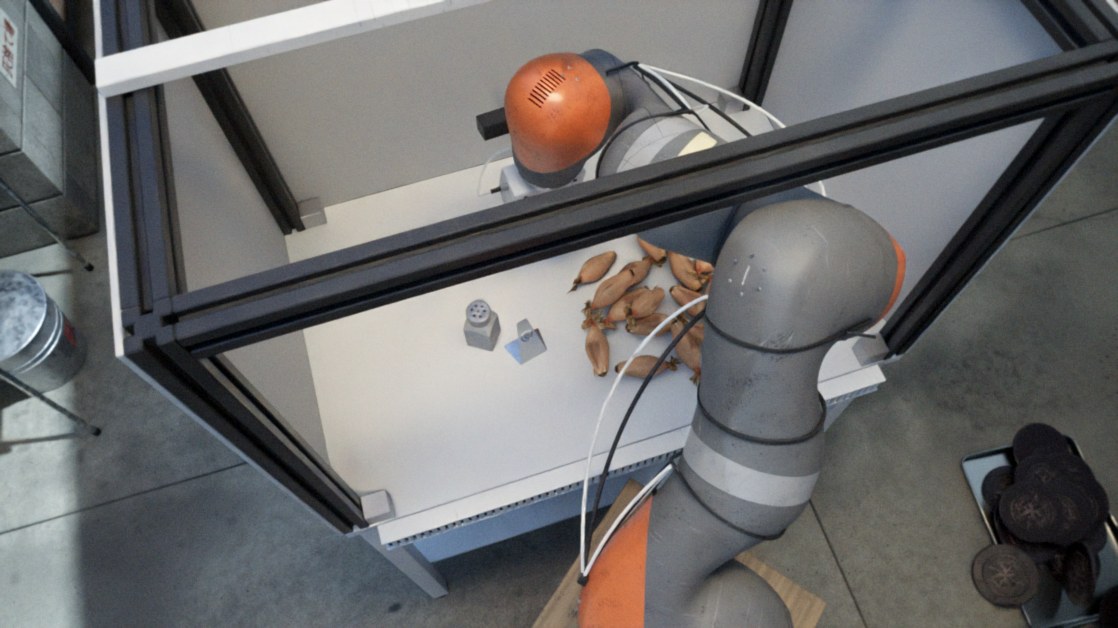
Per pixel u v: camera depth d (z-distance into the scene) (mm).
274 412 821
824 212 678
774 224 667
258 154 1217
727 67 1453
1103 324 2206
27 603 1911
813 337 670
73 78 2514
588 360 1289
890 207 1203
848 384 1265
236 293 611
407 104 1282
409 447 1228
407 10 728
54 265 2356
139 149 677
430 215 1424
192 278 811
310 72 1163
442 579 1846
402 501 1189
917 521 1968
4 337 1944
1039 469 1966
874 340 1257
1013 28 866
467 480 1202
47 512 2014
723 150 665
